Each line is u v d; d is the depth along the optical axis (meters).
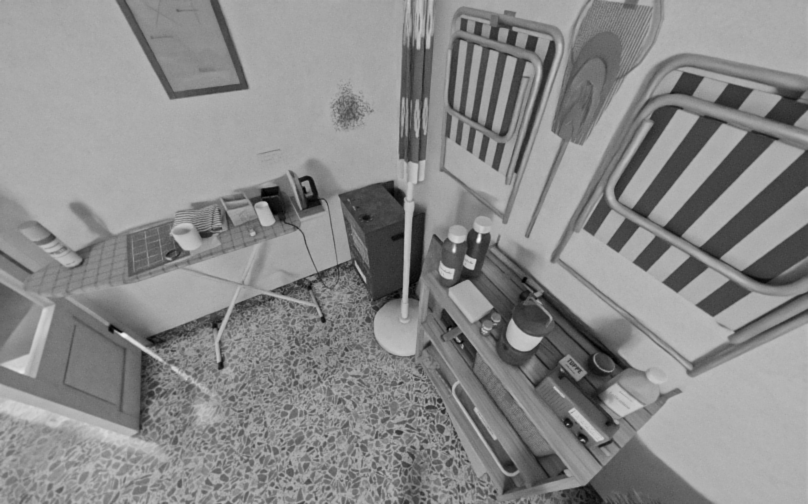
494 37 0.918
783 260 0.537
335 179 1.780
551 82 0.811
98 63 1.005
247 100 1.292
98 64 1.006
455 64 1.080
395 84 1.590
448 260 1.035
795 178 0.489
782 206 0.513
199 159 1.344
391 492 1.384
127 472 1.411
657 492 1.043
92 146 1.131
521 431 1.066
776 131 0.483
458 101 1.142
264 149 1.460
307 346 1.884
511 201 1.123
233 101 1.269
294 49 1.261
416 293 2.176
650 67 0.640
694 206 0.621
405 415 1.617
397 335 1.842
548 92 0.830
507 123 0.973
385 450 1.501
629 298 0.873
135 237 1.296
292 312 2.057
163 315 1.775
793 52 0.477
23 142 1.033
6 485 1.366
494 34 0.914
